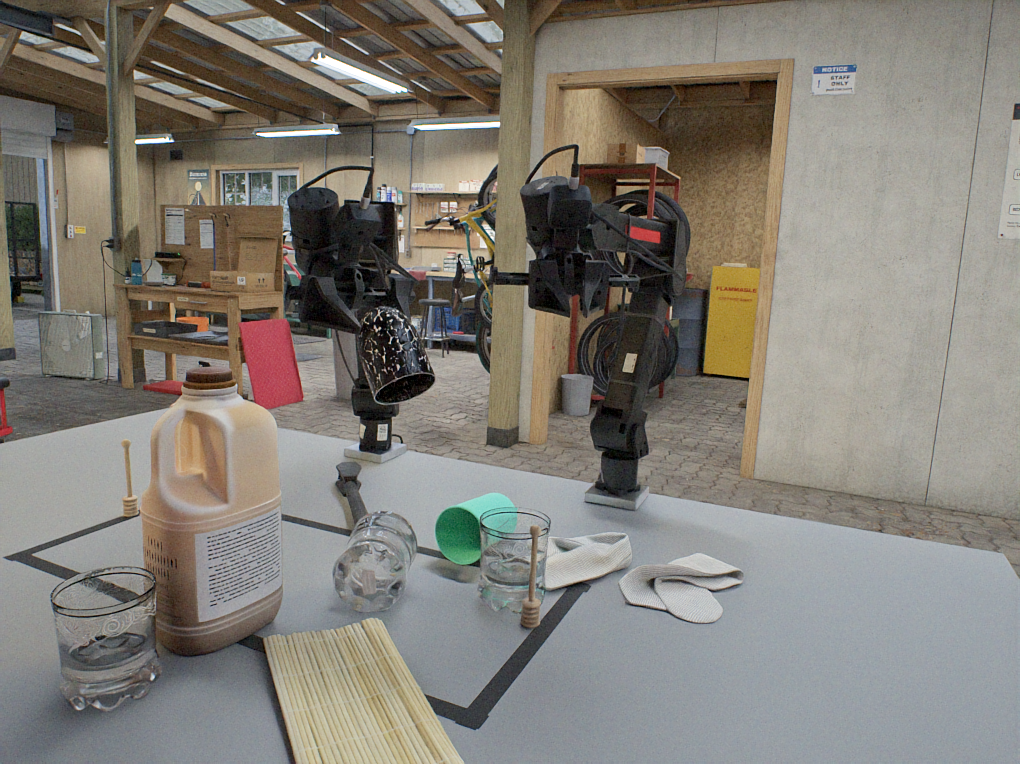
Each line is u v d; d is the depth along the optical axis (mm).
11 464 1172
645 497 1148
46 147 9036
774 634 740
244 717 572
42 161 9093
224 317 10398
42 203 9204
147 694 594
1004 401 3228
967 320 3249
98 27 6527
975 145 3158
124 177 5282
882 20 3227
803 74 3399
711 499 3410
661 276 1115
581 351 5345
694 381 6796
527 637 715
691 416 5238
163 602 641
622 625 748
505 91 3877
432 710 585
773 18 3420
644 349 1102
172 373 5676
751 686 646
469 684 633
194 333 5296
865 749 564
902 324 3366
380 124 8830
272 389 4928
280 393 4992
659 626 749
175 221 5460
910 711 615
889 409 3440
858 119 3326
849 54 3304
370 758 519
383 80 6094
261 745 540
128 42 5177
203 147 10131
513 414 4194
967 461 3326
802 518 3200
